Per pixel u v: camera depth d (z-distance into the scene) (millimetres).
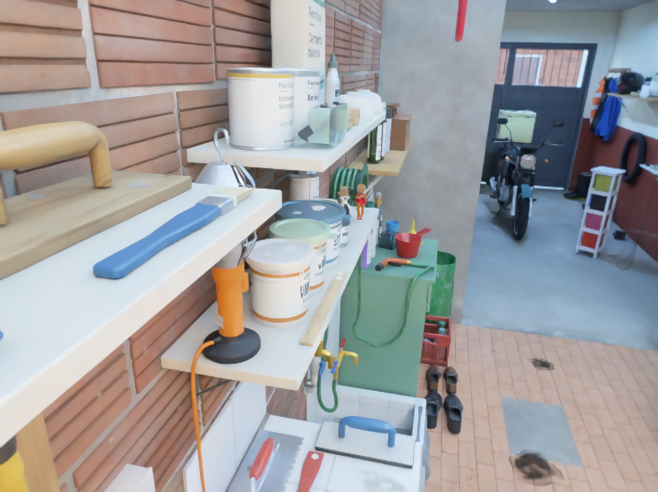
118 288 297
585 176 6743
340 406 2462
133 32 605
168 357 744
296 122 867
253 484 1029
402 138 2561
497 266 4522
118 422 669
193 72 759
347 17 1837
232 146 780
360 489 1077
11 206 404
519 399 2716
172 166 728
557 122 5110
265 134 752
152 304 301
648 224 4983
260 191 526
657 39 5243
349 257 1147
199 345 778
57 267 324
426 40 2900
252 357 748
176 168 740
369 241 2242
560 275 4364
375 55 2646
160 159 694
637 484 2179
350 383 2484
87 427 603
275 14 929
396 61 2979
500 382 2858
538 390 2796
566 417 2587
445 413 2590
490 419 2555
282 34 939
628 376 2947
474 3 2775
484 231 5475
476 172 3098
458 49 2877
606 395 2769
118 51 581
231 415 1048
